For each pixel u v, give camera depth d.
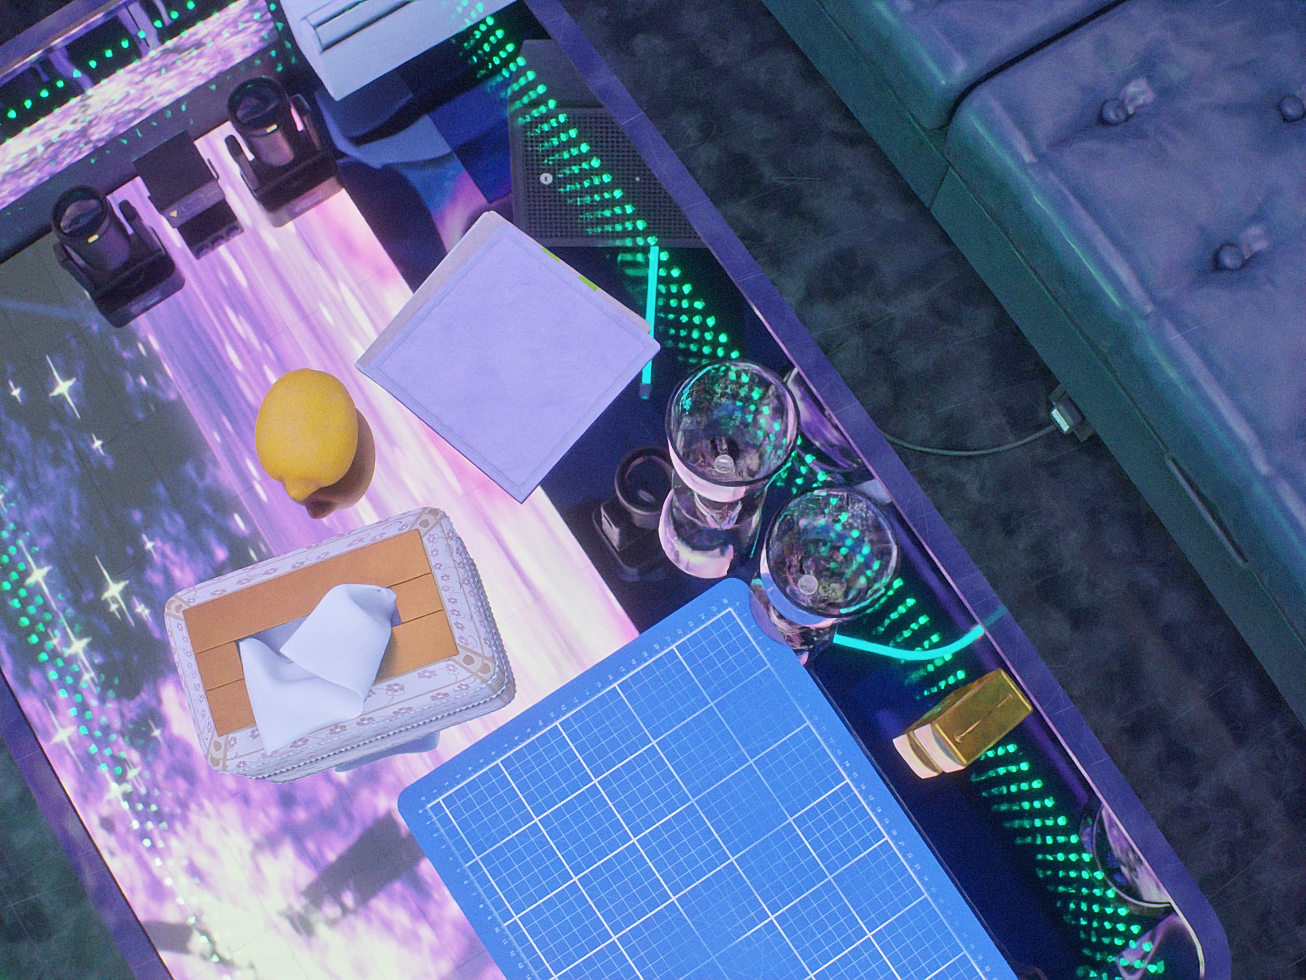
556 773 0.984
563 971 0.953
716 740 0.992
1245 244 1.309
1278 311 1.269
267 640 0.931
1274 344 1.259
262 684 0.859
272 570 0.916
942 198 1.585
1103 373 1.482
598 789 0.982
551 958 0.954
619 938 0.959
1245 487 1.264
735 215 1.737
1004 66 1.347
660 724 0.994
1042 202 1.307
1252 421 1.244
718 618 1.012
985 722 0.927
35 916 1.521
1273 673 1.504
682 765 0.987
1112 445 1.560
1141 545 1.654
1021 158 1.312
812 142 1.763
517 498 1.027
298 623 0.934
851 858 0.975
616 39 1.791
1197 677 1.619
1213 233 1.297
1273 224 1.297
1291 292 1.275
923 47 1.338
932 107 1.371
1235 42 1.336
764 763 0.989
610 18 1.799
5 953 1.509
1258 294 1.276
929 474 1.667
